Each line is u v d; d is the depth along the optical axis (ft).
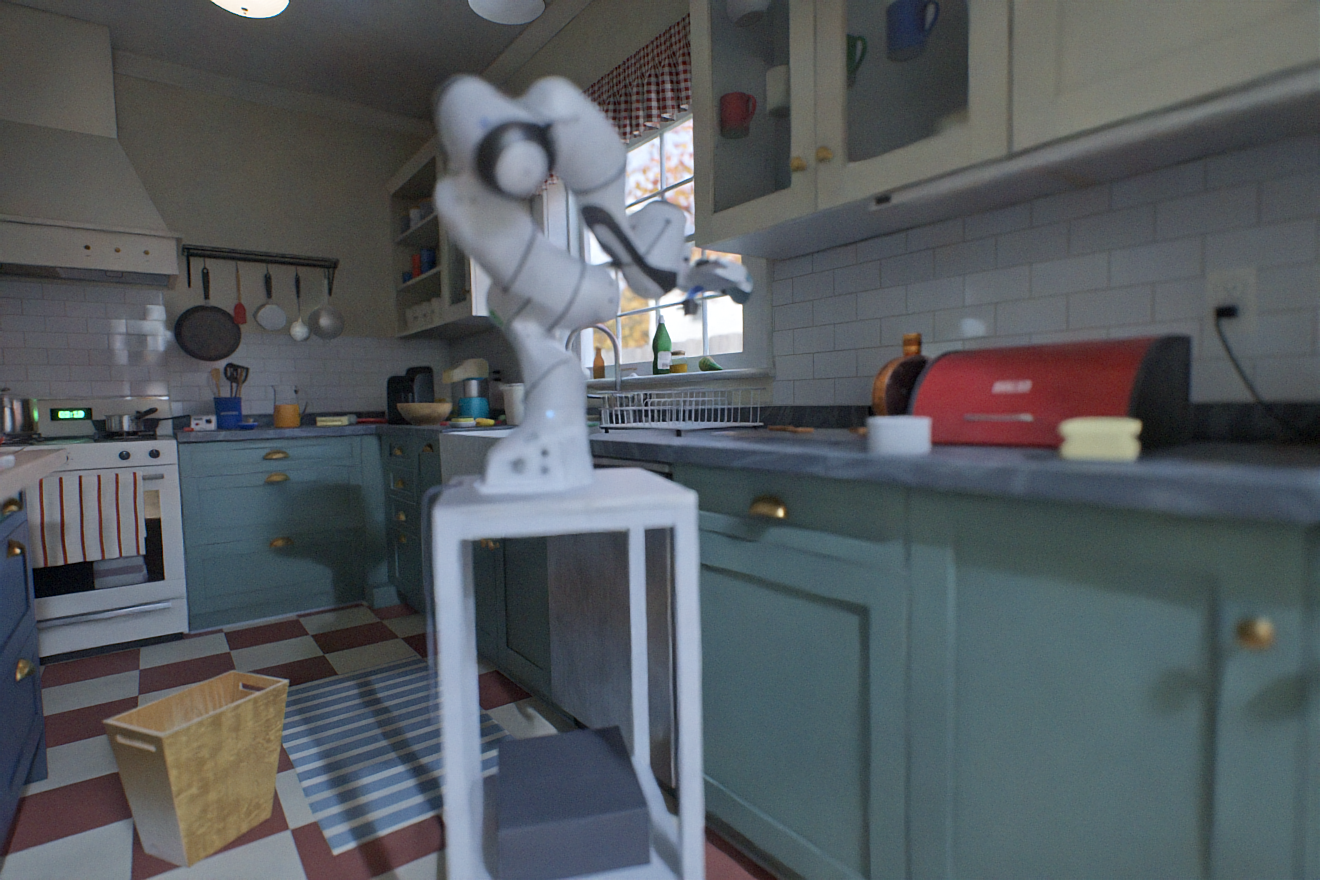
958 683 3.372
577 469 3.919
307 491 10.891
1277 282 3.776
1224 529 2.477
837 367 6.213
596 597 5.996
